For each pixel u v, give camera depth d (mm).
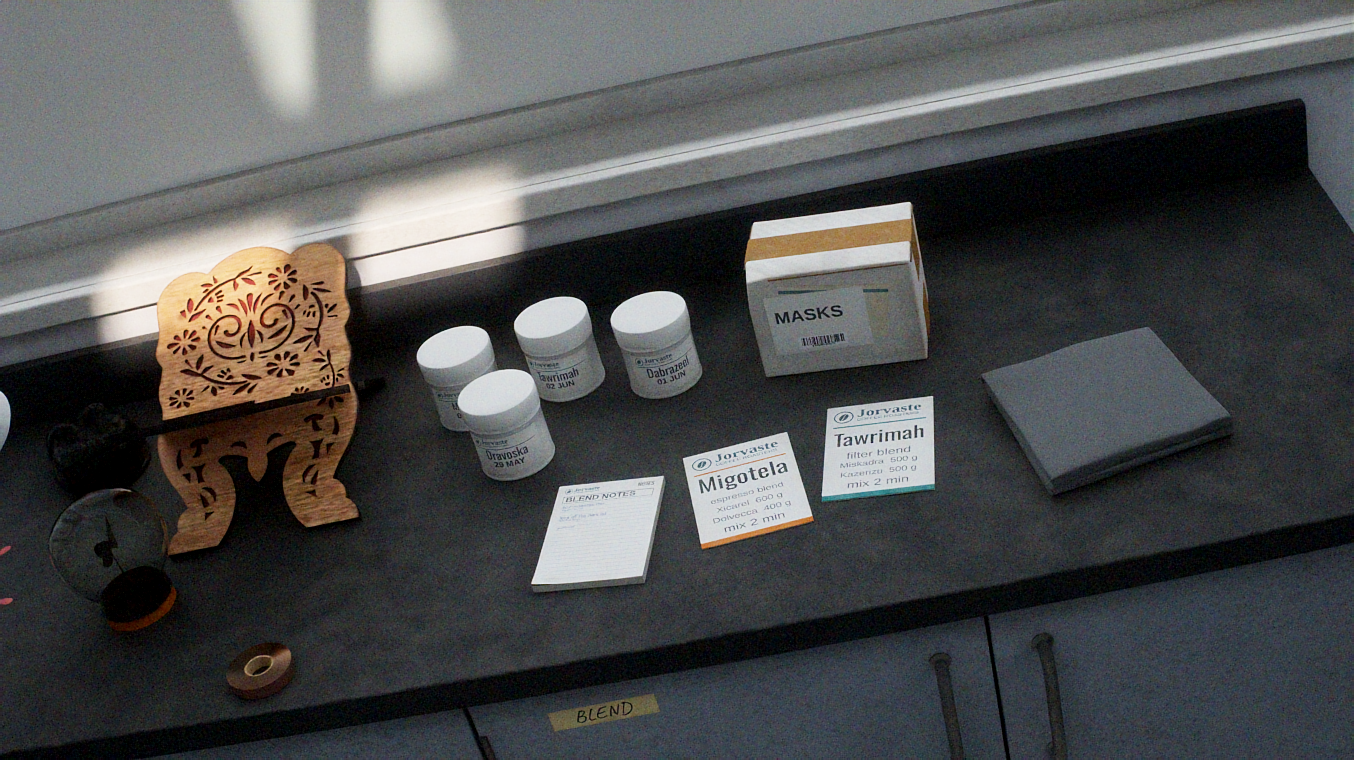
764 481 1684
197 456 1845
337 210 2027
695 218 1979
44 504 1954
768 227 1841
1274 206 1881
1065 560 1498
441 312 2032
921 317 1774
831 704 1604
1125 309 1785
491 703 1566
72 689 1661
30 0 1968
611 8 1992
